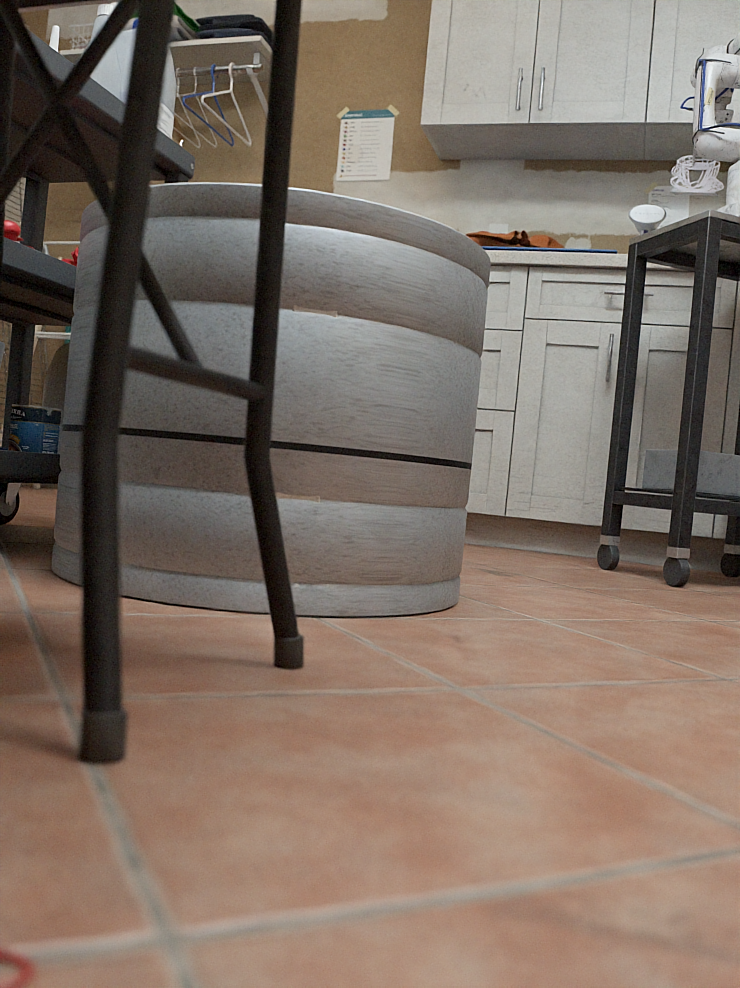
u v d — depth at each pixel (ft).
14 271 4.543
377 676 2.783
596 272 8.445
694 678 3.194
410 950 1.174
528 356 8.637
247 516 3.679
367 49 11.032
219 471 3.673
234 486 3.675
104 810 1.540
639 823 1.714
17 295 5.299
